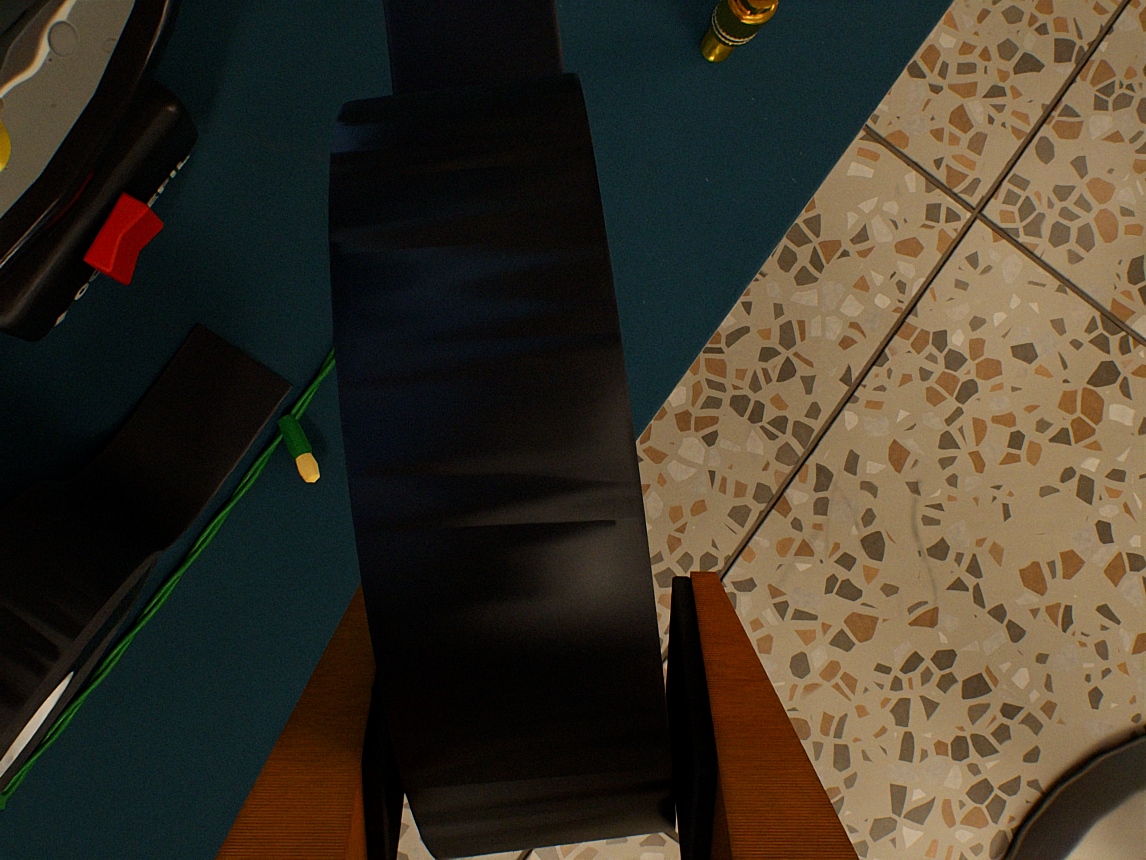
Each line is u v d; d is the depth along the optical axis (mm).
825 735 889
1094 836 878
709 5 361
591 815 150
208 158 345
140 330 342
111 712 338
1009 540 908
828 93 364
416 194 142
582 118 148
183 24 345
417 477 132
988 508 907
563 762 142
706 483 886
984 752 901
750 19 324
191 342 342
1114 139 926
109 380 340
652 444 883
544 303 135
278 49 348
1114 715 912
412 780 142
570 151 144
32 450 338
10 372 338
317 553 345
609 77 357
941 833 896
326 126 348
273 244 346
